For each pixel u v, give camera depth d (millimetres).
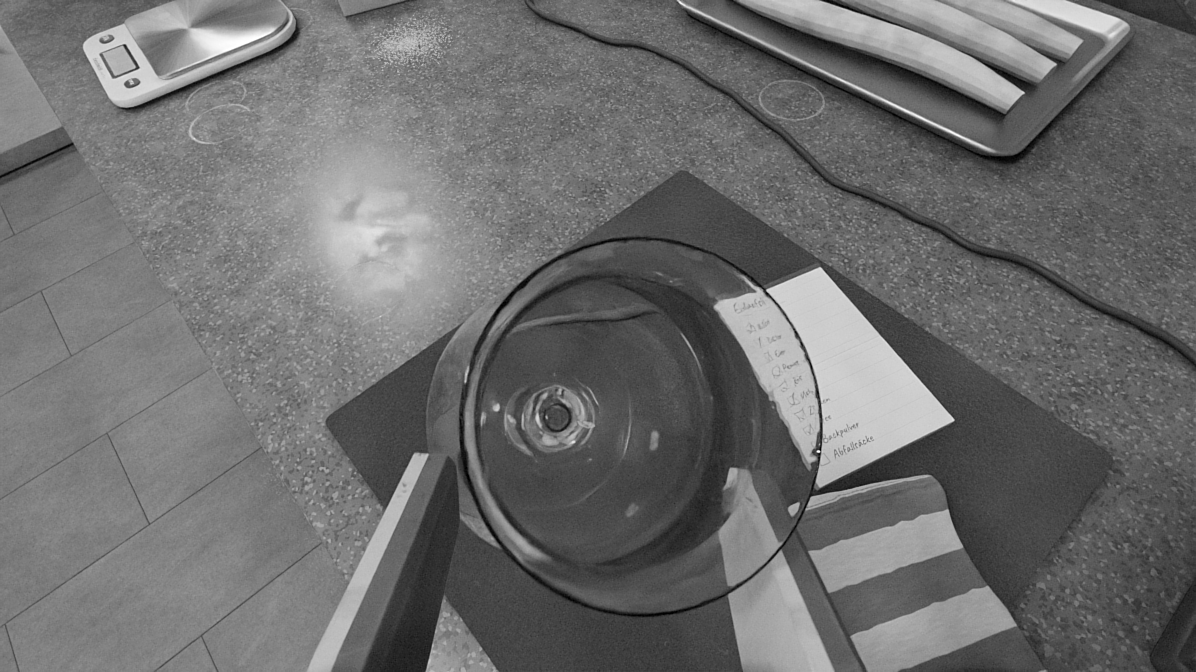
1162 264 462
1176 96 564
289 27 687
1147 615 335
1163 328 432
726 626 339
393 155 577
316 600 1228
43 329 1645
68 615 1238
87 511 1356
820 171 529
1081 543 357
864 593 334
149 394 1515
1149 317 437
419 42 679
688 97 602
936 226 488
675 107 594
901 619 327
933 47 570
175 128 617
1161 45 607
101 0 768
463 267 497
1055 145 538
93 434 1462
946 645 317
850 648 86
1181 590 341
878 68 608
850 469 376
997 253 469
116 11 751
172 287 502
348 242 519
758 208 515
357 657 80
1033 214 496
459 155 572
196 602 1238
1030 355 426
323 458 411
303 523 1316
